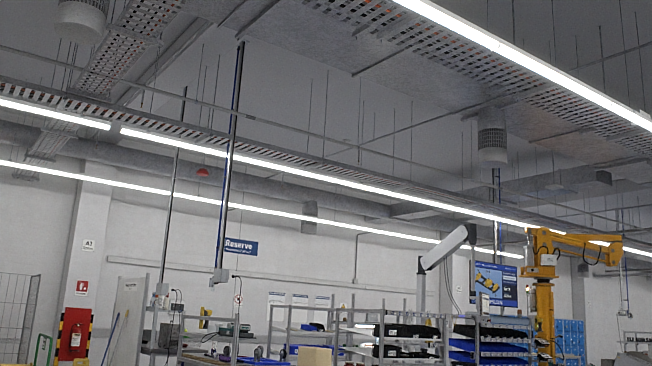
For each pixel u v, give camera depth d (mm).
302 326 8706
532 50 6293
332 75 7264
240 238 11483
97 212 9472
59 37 6624
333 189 13119
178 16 6018
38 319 9054
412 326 6953
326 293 12504
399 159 7409
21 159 9310
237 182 10607
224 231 5925
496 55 3928
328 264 12671
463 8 5552
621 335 19673
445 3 5486
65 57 7157
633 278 20861
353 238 13222
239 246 11434
